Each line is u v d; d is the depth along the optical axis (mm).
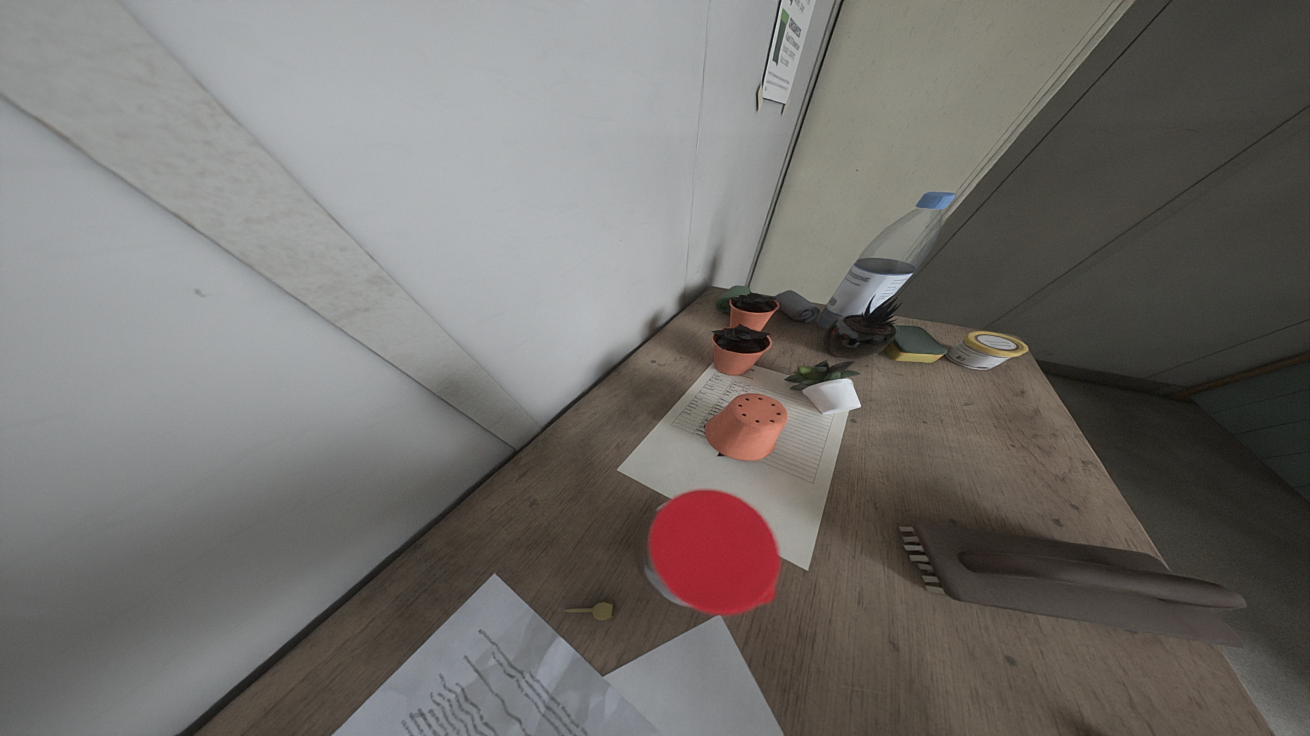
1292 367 1083
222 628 174
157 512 132
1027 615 212
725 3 296
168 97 91
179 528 140
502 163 187
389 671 197
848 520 267
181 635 159
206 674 178
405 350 185
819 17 524
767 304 492
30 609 115
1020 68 539
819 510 275
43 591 116
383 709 184
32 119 80
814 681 189
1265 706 632
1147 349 1252
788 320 559
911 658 196
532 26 167
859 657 197
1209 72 751
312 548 197
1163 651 196
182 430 127
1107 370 1379
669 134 316
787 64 490
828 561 242
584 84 209
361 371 174
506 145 184
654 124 289
